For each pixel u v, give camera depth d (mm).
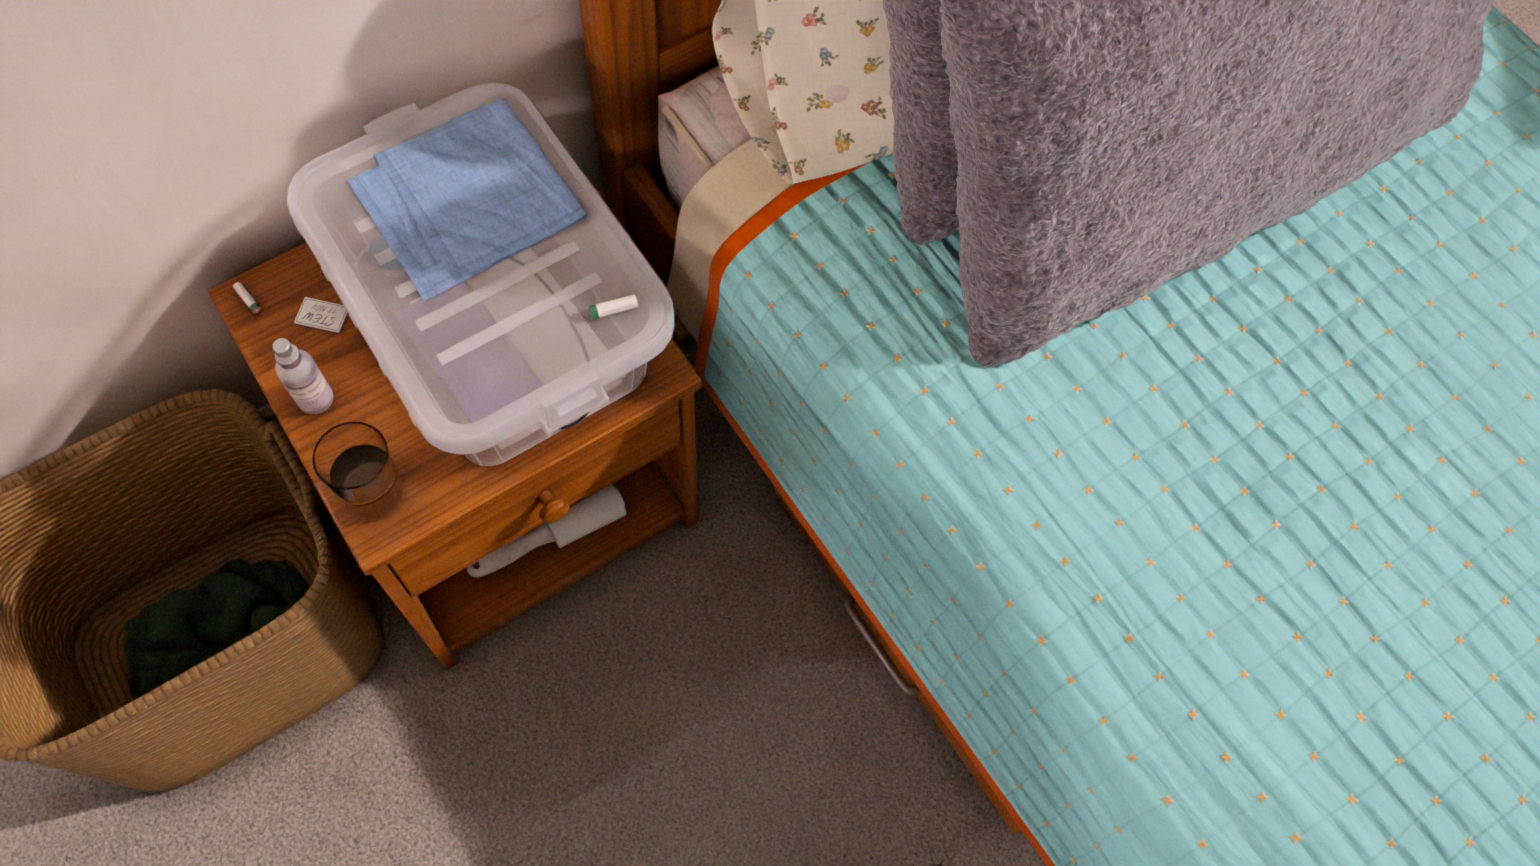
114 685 1670
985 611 1216
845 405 1287
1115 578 1180
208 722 1480
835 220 1333
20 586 1559
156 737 1428
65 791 1618
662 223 1571
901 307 1292
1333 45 1144
